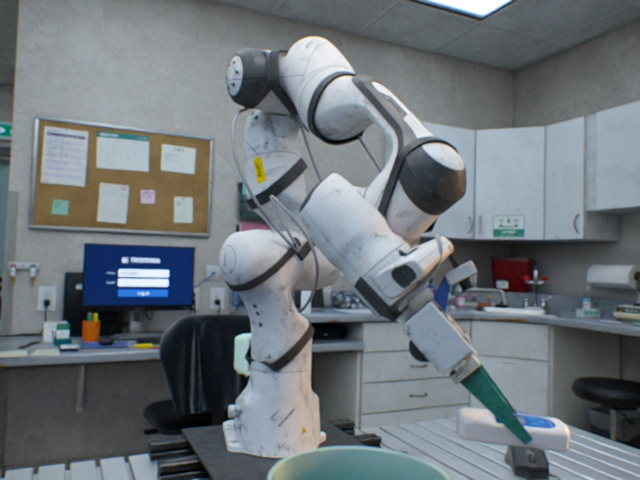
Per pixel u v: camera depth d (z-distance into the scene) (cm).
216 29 323.2
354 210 64.2
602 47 352.4
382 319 292.5
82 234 289.0
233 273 89.9
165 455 98.6
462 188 66.2
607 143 309.6
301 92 83.6
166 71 310.1
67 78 288.1
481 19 339.2
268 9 331.2
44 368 279.7
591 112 357.7
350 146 359.5
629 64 334.5
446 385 312.2
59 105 286.1
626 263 330.4
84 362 229.9
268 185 97.0
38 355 223.3
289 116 99.6
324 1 318.9
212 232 318.7
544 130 351.4
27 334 275.9
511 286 374.7
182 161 311.2
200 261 315.2
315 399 99.1
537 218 350.0
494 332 316.1
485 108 409.6
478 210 362.7
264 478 82.4
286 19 342.6
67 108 287.7
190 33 316.6
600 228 327.9
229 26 326.7
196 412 227.1
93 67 293.7
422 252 58.5
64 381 283.4
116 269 275.4
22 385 275.2
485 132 363.8
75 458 284.2
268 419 92.6
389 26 349.9
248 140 100.7
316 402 99.3
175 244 309.5
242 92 92.4
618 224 334.8
